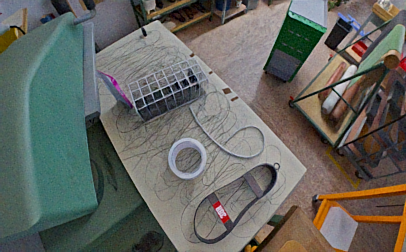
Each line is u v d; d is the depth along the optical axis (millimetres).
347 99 1414
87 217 408
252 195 415
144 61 595
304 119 1610
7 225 147
